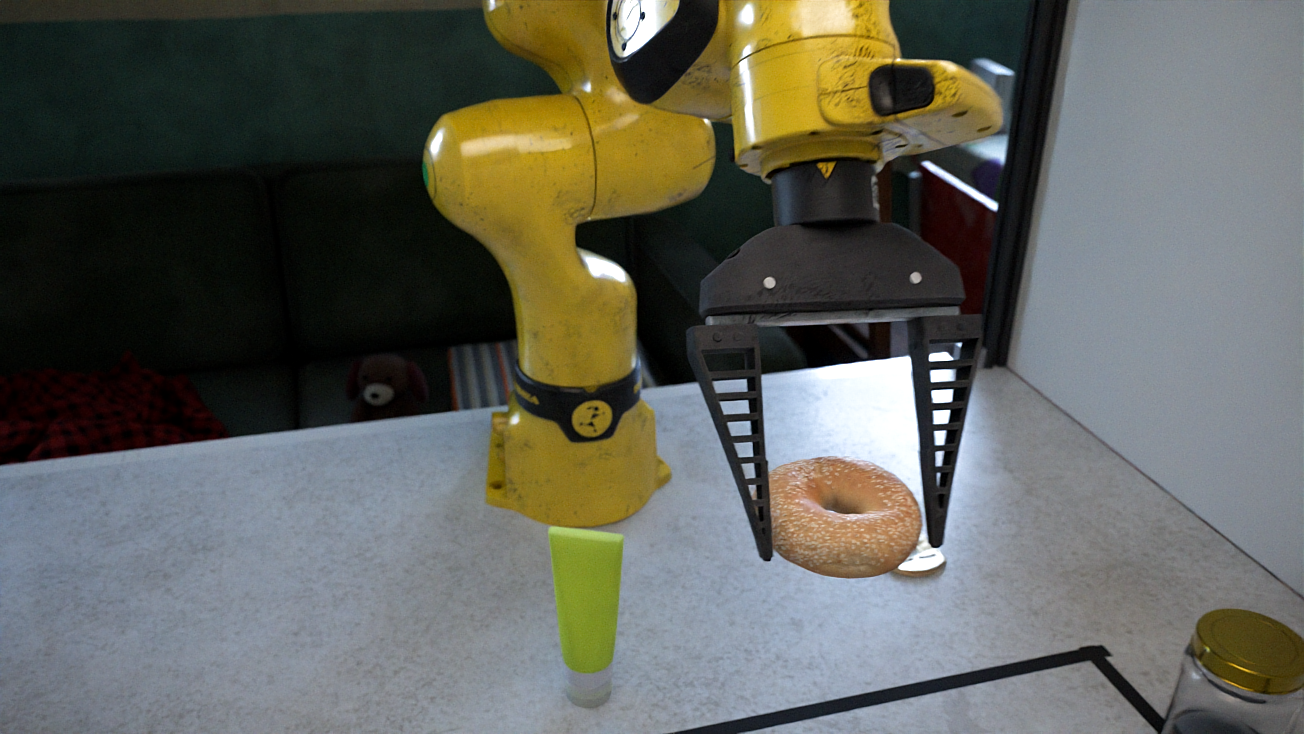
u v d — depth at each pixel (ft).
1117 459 3.836
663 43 1.954
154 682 2.794
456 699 2.754
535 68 7.480
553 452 3.365
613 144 2.997
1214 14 3.234
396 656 2.892
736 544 3.358
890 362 4.526
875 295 1.809
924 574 3.221
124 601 3.080
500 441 3.834
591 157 2.977
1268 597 3.158
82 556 3.264
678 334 6.772
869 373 4.411
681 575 3.217
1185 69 3.367
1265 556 3.275
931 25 8.185
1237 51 3.167
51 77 6.656
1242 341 3.269
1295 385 3.101
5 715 2.686
